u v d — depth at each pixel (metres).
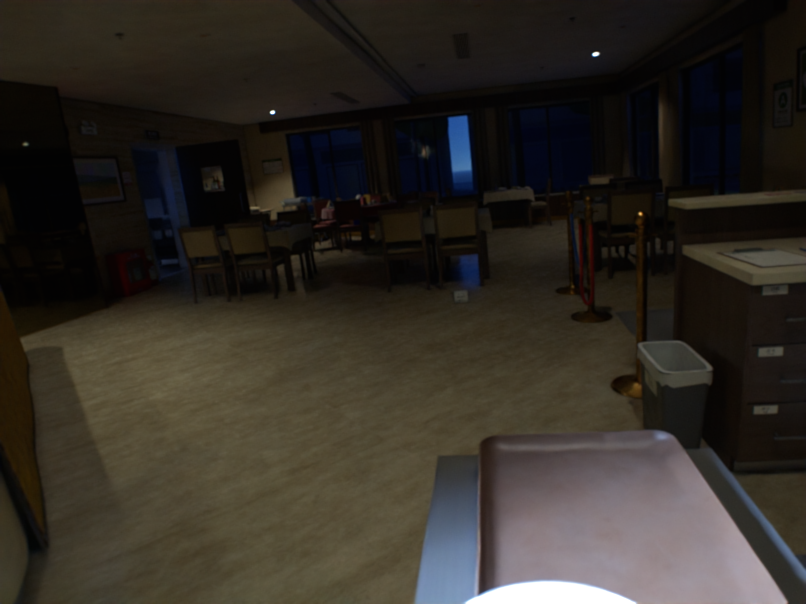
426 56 6.827
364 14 4.771
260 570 1.666
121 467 2.404
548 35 6.228
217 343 4.279
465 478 0.784
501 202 10.583
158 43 4.447
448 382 3.048
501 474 0.728
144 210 7.550
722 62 5.774
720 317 1.926
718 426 1.996
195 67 5.477
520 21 5.494
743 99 5.017
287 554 1.733
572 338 3.573
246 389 3.235
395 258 5.484
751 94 4.838
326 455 2.361
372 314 4.716
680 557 0.536
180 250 8.822
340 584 1.577
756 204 2.180
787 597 0.501
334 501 2.010
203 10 3.761
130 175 7.287
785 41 4.317
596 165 10.063
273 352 3.910
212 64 5.435
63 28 3.740
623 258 6.091
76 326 5.364
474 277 5.854
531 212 10.549
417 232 5.342
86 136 6.470
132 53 4.651
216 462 2.383
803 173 4.274
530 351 3.411
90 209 6.477
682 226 2.248
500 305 4.593
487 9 4.962
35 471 2.249
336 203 8.631
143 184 10.937
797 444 1.794
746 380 1.764
